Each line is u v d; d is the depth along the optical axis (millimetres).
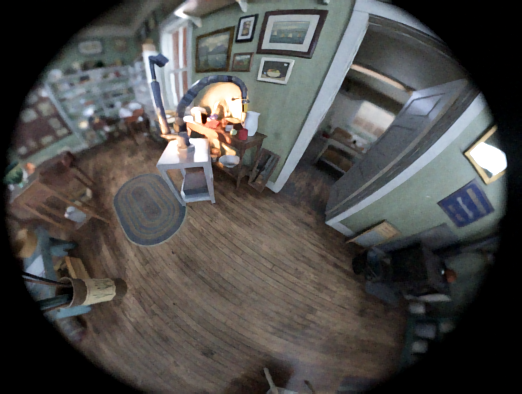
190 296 648
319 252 1112
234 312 628
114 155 1529
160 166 678
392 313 535
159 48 817
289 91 722
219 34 511
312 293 799
